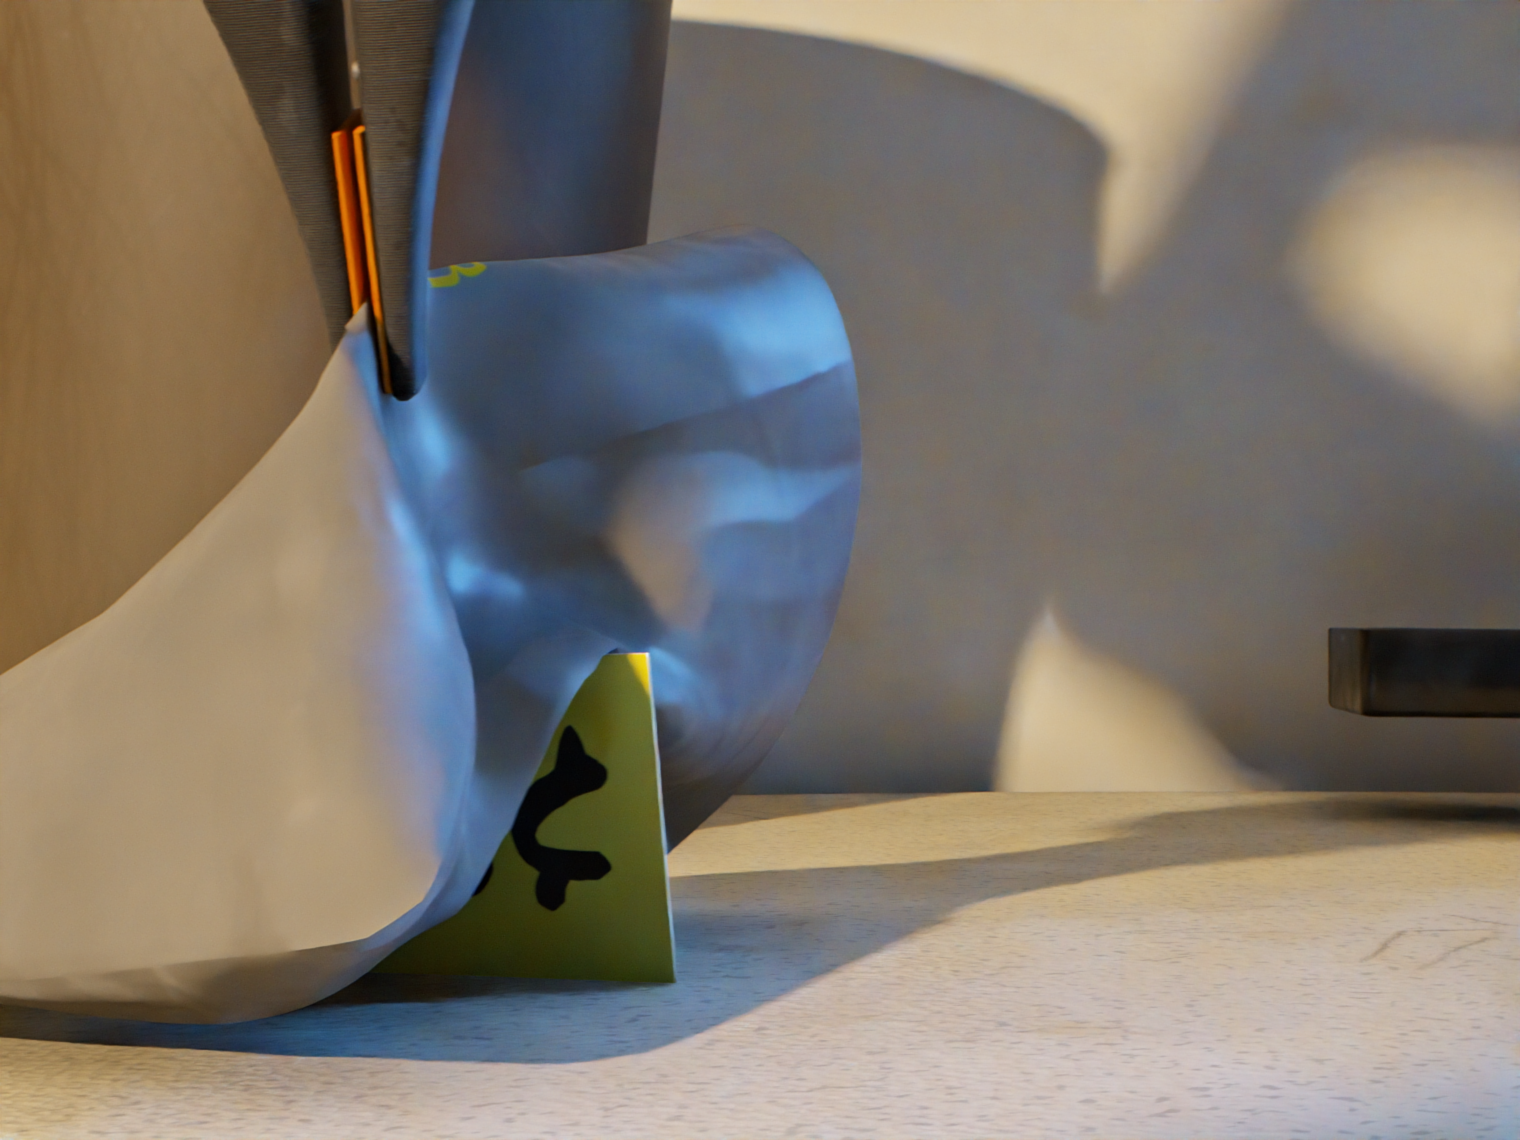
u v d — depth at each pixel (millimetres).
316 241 309
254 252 503
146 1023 340
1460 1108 254
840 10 739
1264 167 728
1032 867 520
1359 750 764
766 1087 277
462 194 509
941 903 456
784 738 795
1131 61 728
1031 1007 329
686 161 759
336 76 300
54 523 530
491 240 517
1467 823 620
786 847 583
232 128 494
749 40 746
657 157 760
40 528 532
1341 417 742
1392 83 715
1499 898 448
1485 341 729
